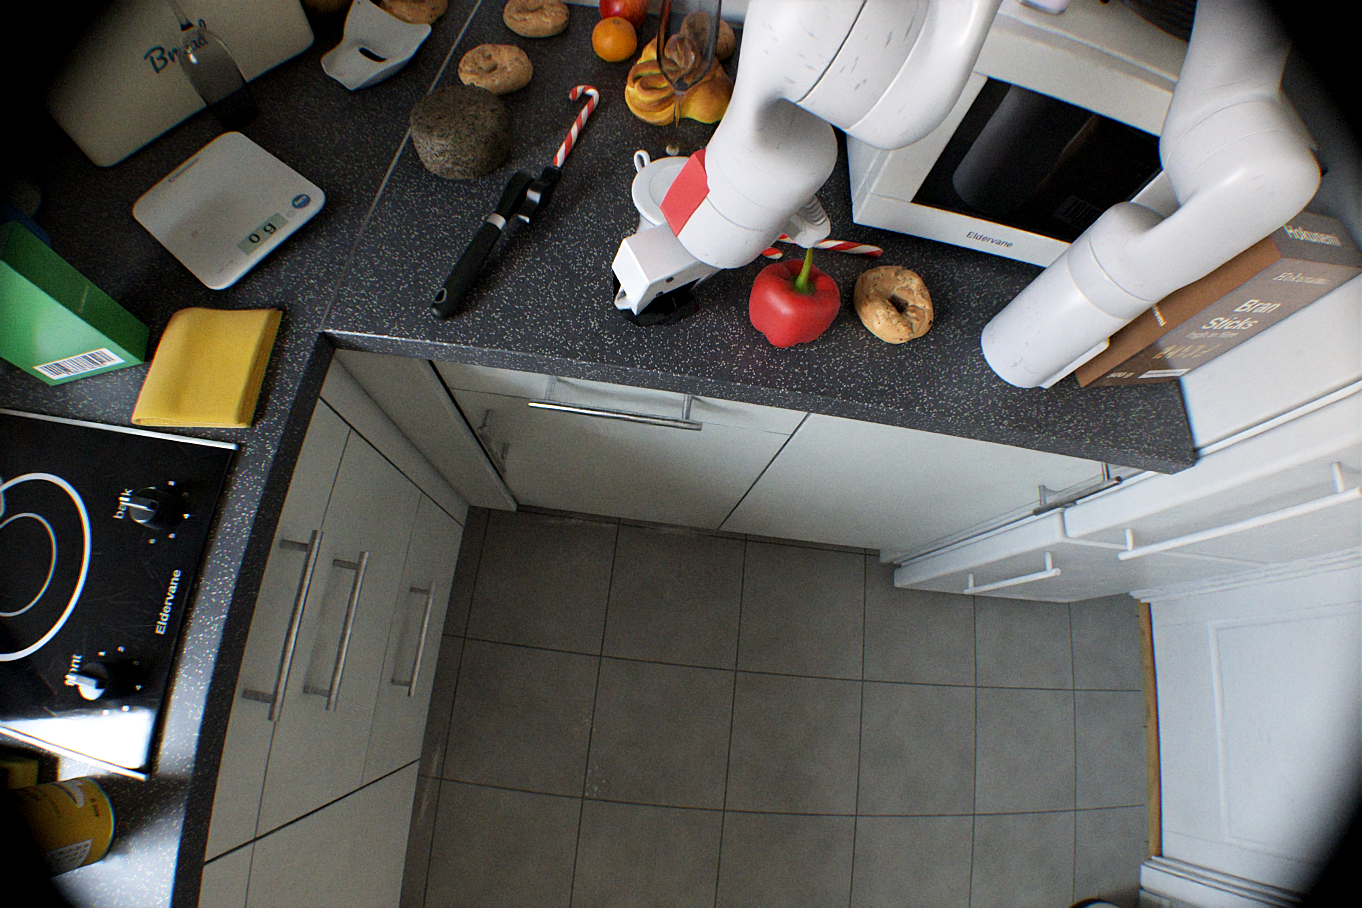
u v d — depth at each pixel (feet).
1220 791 3.756
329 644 2.164
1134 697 4.619
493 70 2.064
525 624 4.256
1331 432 1.423
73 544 1.315
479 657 4.133
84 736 1.164
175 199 1.673
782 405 1.853
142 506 1.278
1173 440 1.919
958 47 0.633
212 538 1.404
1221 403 1.862
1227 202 1.007
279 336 1.622
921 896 3.900
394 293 1.716
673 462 2.868
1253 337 1.733
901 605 4.656
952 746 4.315
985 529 3.407
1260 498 1.873
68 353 1.359
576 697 4.128
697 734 4.143
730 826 3.948
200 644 1.311
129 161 1.785
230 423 1.474
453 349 1.704
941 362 1.878
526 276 1.791
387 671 2.801
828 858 3.938
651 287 1.285
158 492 1.335
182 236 1.627
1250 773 3.538
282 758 1.832
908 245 2.039
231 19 1.713
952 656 4.562
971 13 0.598
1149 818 4.257
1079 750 4.407
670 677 4.259
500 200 1.744
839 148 2.174
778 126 0.883
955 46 0.635
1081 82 1.311
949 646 4.587
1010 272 2.071
